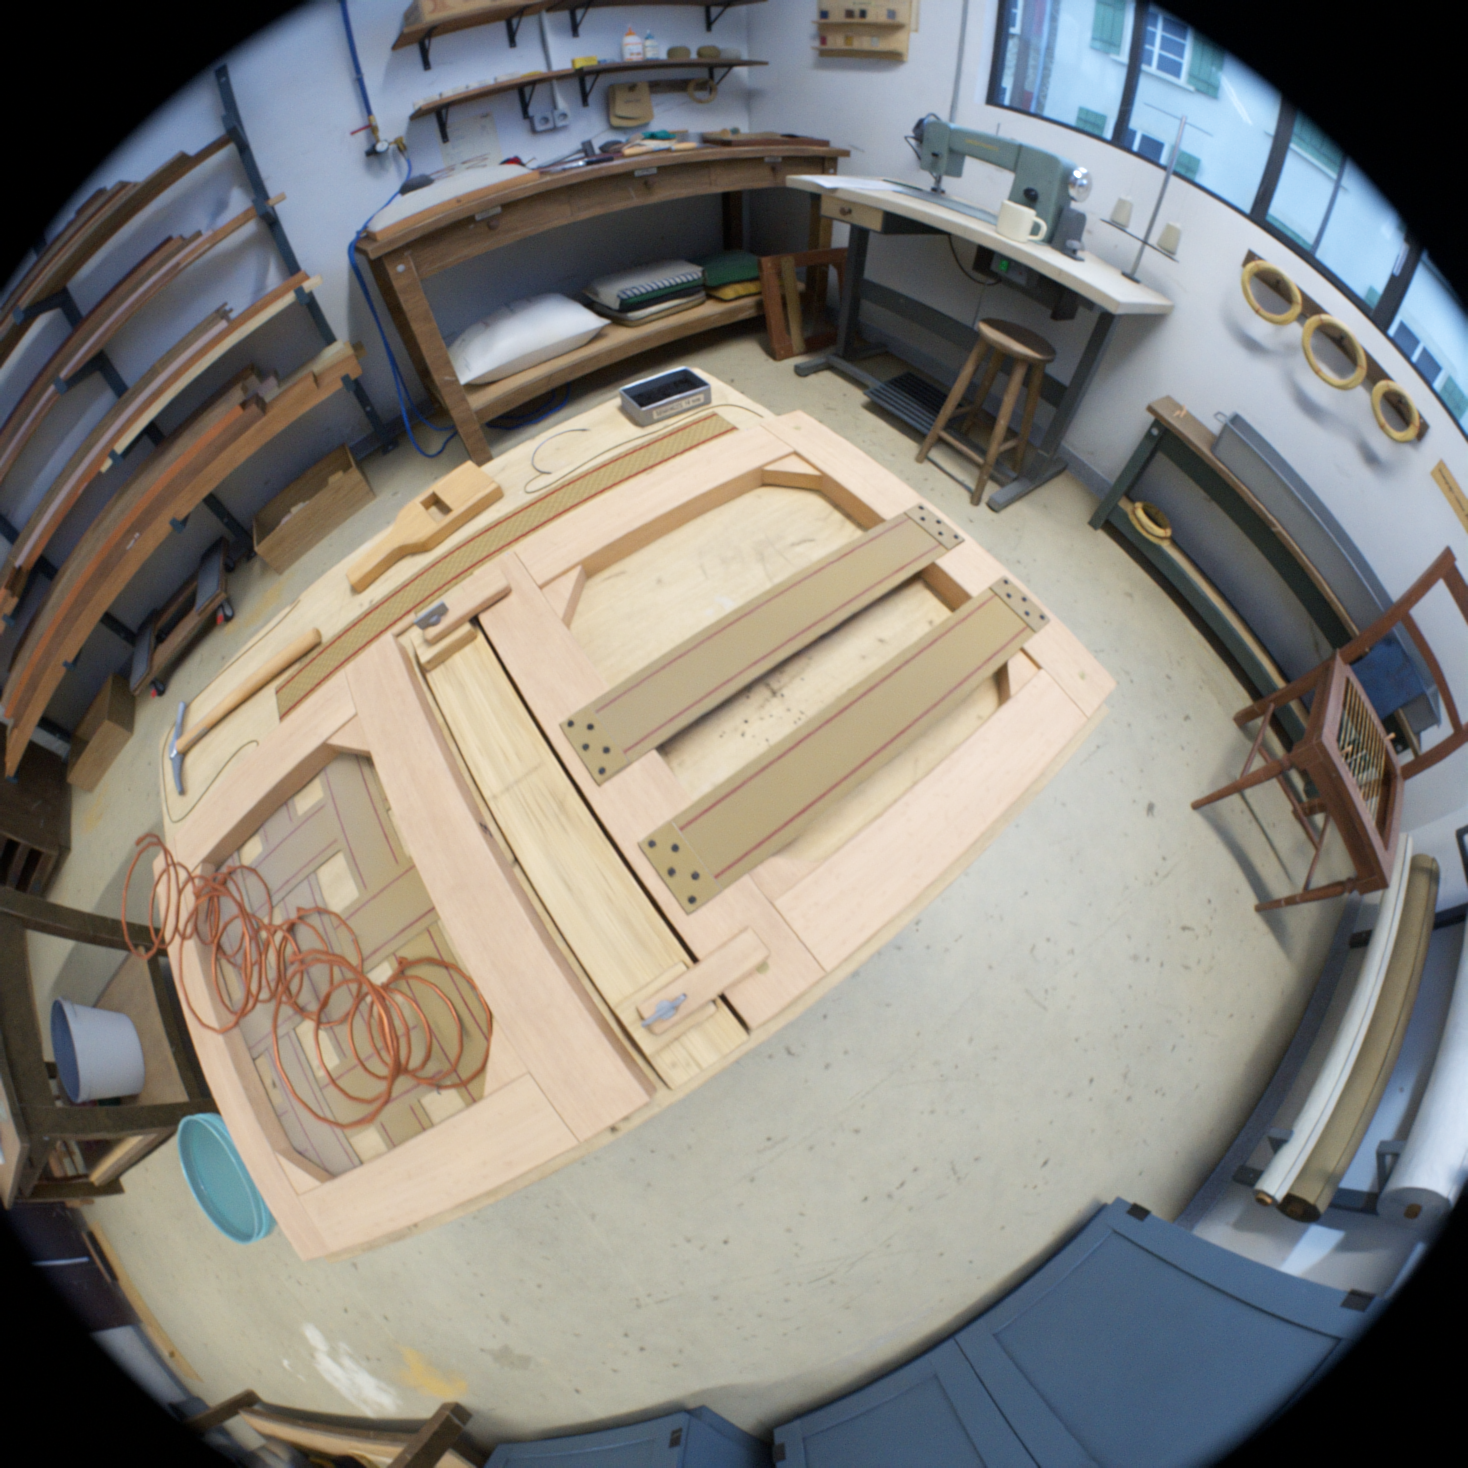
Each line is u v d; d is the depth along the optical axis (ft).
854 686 1.238
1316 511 2.154
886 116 2.503
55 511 1.674
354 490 4.412
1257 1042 2.409
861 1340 1.937
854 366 4.882
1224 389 2.388
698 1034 1.017
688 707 1.229
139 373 1.874
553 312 4.016
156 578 3.766
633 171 2.664
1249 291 1.413
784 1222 2.369
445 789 1.165
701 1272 2.232
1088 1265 1.614
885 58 1.696
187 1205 1.827
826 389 5.025
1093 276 2.027
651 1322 2.057
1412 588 1.178
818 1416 1.439
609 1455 1.107
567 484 1.675
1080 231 2.031
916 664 1.258
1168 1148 2.236
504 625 1.345
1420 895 1.347
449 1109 0.984
